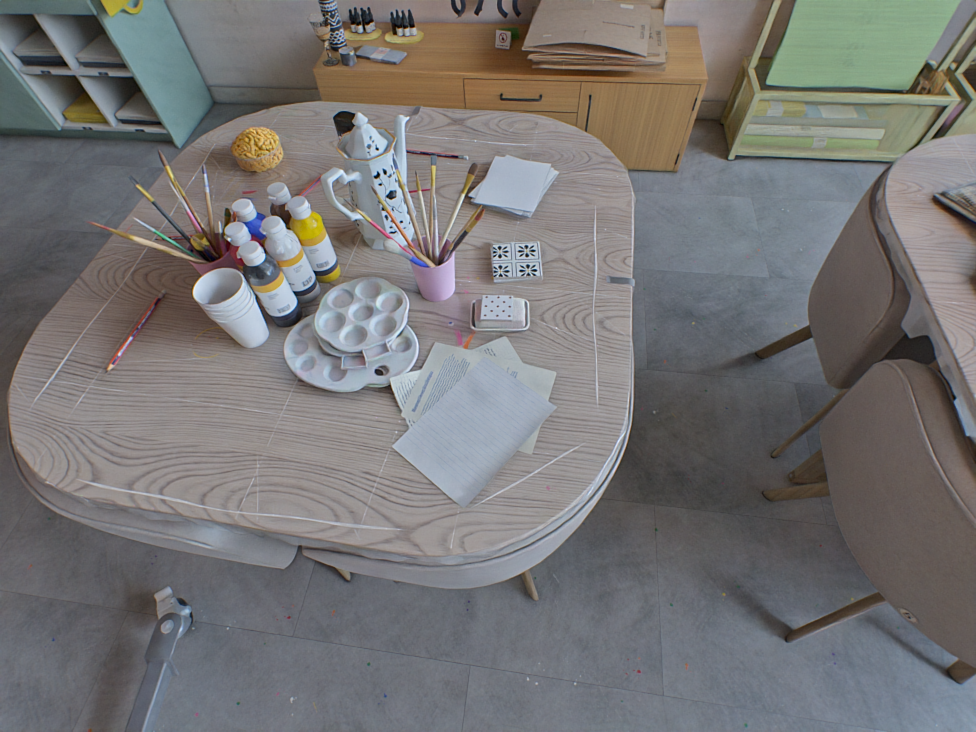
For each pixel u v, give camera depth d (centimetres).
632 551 136.3
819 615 126.0
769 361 167.2
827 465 103.4
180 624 121.6
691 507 142.1
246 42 243.7
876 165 219.1
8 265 209.2
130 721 111.9
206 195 84.7
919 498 76.0
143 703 113.6
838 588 129.1
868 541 89.2
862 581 129.8
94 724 120.3
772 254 193.3
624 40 179.5
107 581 138.2
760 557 134.0
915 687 117.1
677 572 132.9
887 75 204.1
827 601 127.6
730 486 144.8
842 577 130.5
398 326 81.7
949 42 204.9
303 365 81.4
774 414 156.6
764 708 116.2
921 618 84.7
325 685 122.6
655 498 143.9
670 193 215.2
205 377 82.5
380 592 133.5
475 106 209.3
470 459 72.4
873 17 190.5
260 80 259.0
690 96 194.2
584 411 76.0
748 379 163.8
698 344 172.2
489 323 83.0
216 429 77.1
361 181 84.5
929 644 121.6
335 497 70.4
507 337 84.2
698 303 181.9
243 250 74.9
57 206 229.2
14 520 148.9
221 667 125.7
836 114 221.0
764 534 137.2
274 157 111.1
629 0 204.3
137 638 130.1
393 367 79.7
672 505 142.6
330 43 210.7
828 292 114.6
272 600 133.6
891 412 83.0
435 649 125.7
